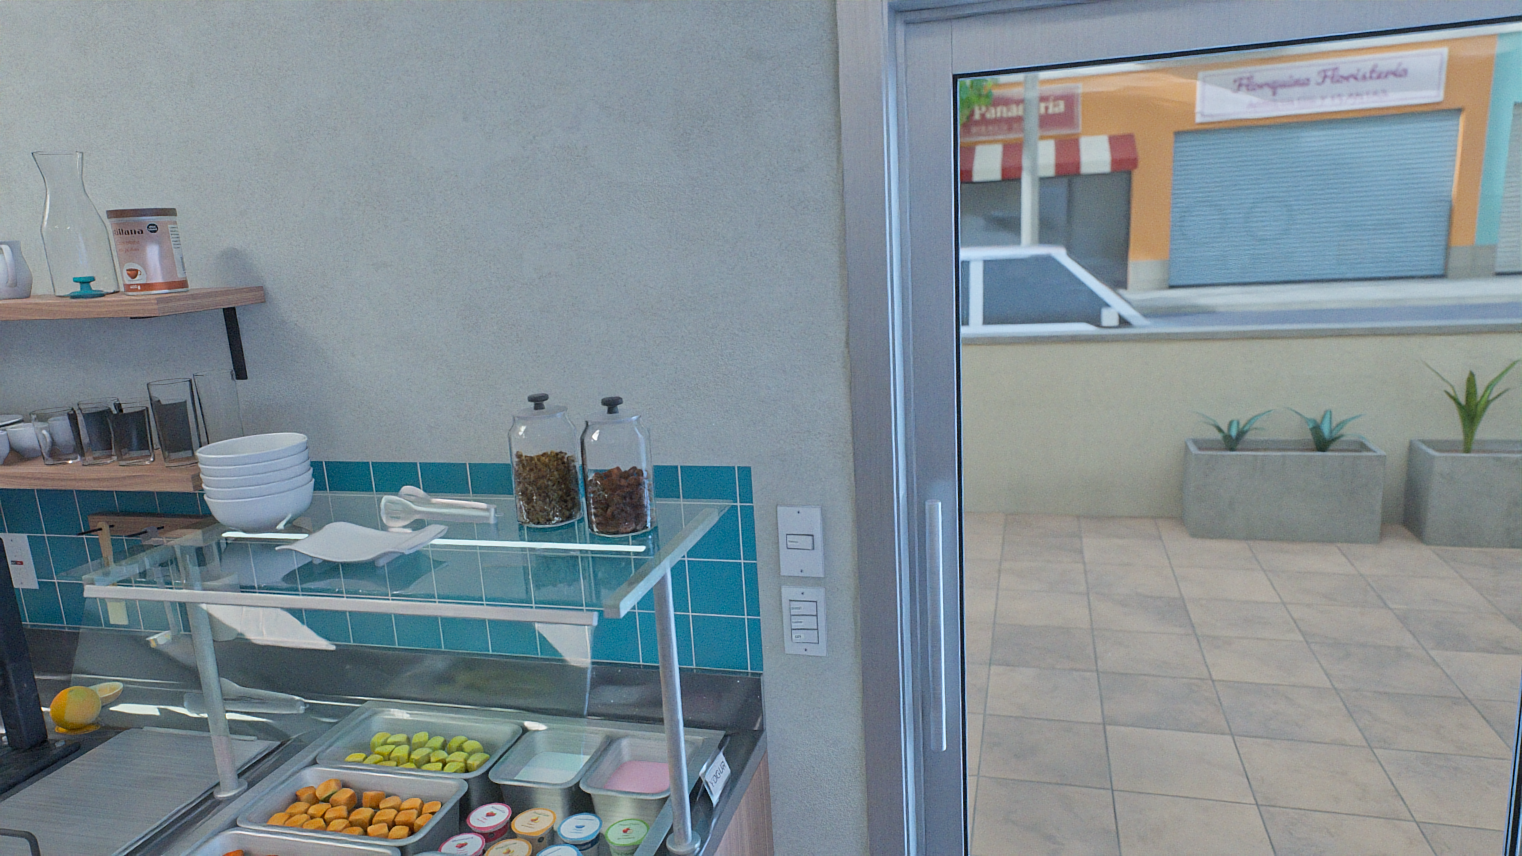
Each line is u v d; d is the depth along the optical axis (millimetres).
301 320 1787
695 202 1544
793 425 1584
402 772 1649
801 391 1568
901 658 1622
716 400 1610
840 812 1722
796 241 1516
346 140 1681
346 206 1710
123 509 1998
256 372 1839
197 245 1810
